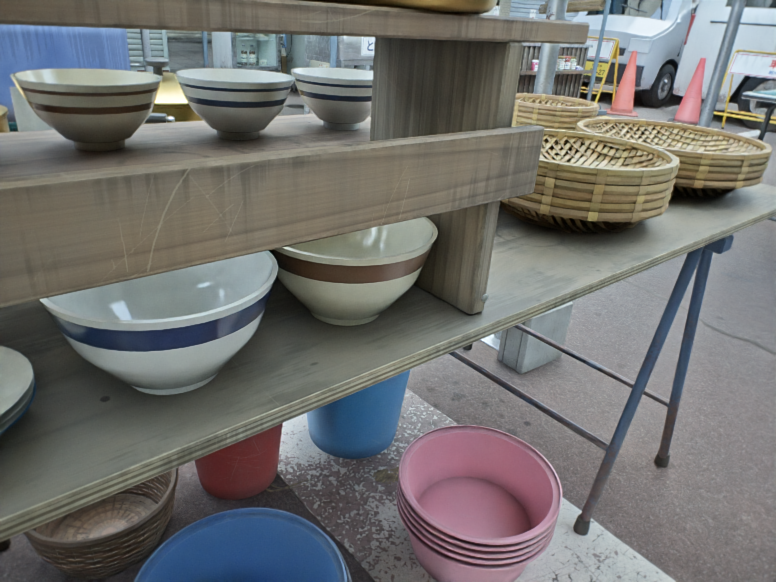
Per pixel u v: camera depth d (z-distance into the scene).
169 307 0.482
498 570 0.984
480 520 1.130
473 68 0.489
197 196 0.325
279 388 0.438
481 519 1.132
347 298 0.482
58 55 3.277
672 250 0.770
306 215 0.378
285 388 0.438
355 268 0.460
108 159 0.494
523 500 1.170
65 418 0.392
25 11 0.257
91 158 0.493
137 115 0.506
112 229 0.302
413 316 0.555
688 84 6.924
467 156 0.455
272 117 0.590
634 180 0.730
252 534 0.901
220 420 0.400
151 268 0.323
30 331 0.487
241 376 0.448
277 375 0.453
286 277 0.491
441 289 0.584
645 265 0.729
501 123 0.486
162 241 0.322
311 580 0.890
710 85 2.452
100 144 0.515
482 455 1.221
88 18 0.273
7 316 0.506
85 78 0.553
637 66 7.322
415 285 0.618
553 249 0.743
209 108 0.557
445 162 0.442
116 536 0.972
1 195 0.265
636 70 7.343
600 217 0.746
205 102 0.554
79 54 3.342
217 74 0.629
